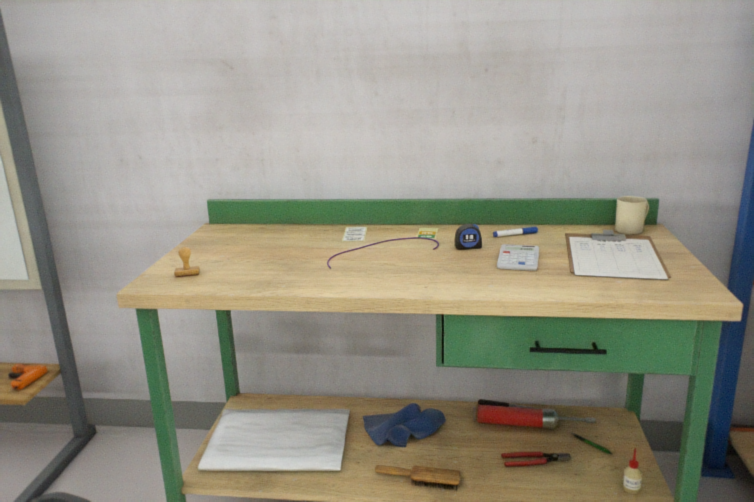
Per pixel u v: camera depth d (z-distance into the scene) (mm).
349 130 2063
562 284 1563
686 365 1507
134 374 2467
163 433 1781
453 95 1988
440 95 1993
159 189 2210
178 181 2192
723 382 2070
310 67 2015
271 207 2106
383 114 2033
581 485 1811
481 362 1570
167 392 1765
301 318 2302
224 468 1911
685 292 1494
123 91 2115
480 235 1812
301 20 1973
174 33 2034
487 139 2019
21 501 2109
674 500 1687
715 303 1433
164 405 1752
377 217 2072
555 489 1799
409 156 2066
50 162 2227
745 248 1925
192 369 2428
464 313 1512
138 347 2426
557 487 1807
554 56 1917
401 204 2048
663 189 2002
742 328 2005
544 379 2261
